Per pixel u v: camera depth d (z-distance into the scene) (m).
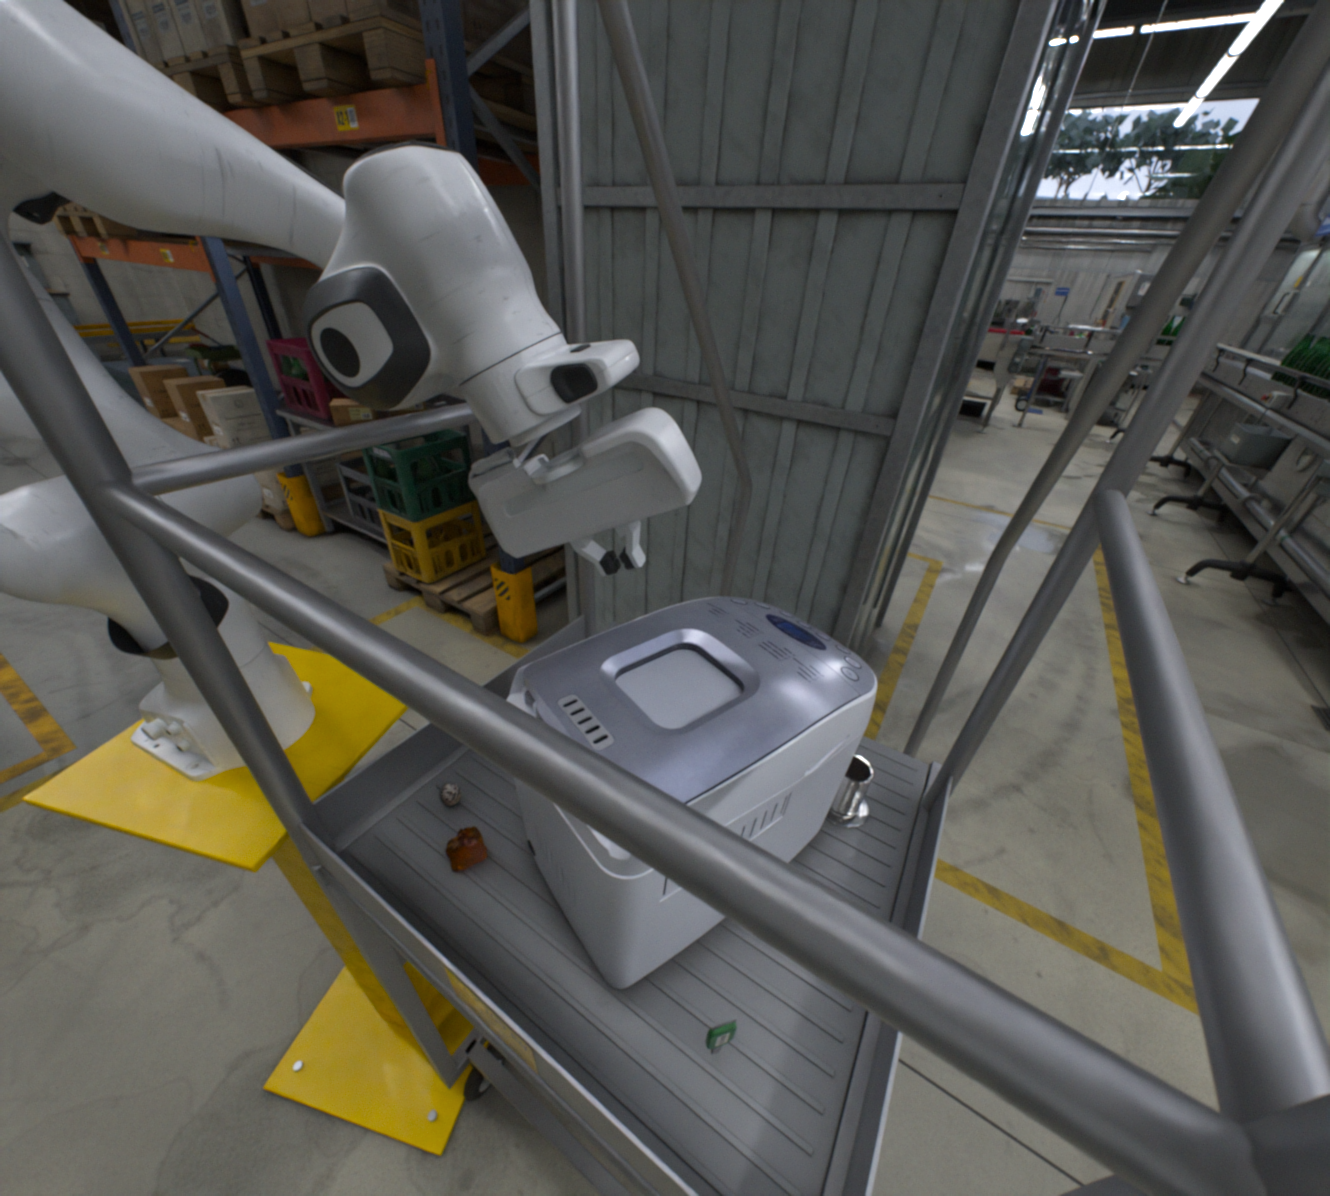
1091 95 9.701
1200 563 3.421
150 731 0.658
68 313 6.407
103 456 0.341
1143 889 1.677
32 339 0.301
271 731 0.508
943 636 2.818
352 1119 1.125
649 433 0.368
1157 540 4.105
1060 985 1.431
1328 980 1.481
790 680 0.489
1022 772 2.055
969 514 4.345
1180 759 0.193
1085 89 9.710
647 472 0.393
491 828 0.656
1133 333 0.604
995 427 7.105
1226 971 0.134
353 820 0.639
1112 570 0.337
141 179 0.356
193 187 0.376
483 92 1.946
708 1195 0.407
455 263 0.320
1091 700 2.443
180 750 0.665
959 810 1.890
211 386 3.498
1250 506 3.830
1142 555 0.339
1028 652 0.547
